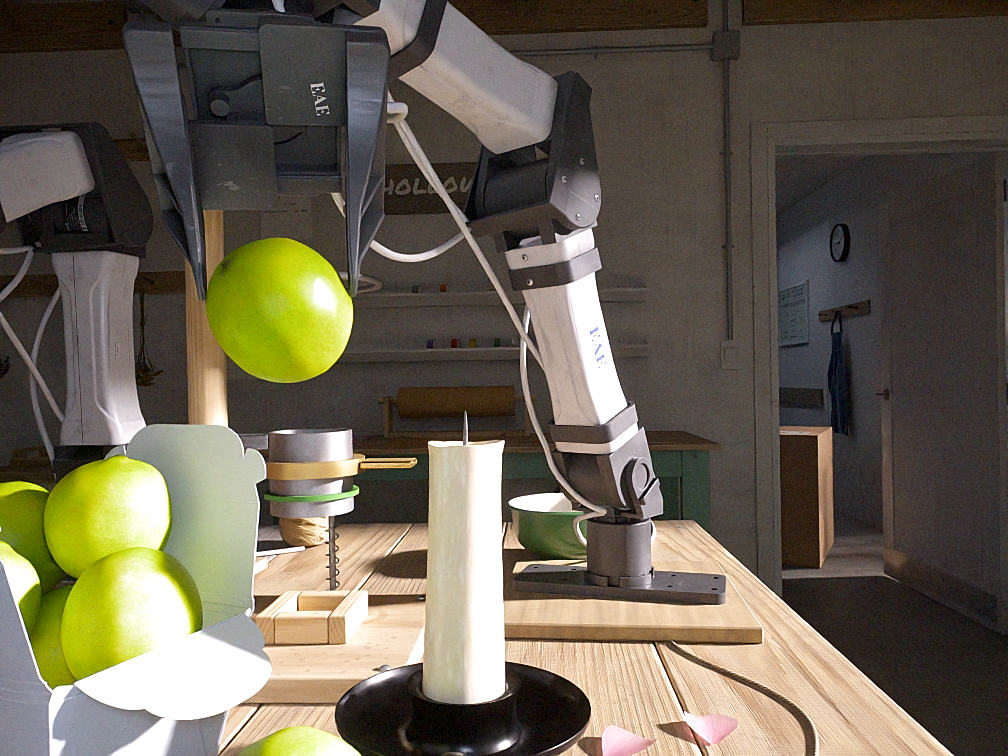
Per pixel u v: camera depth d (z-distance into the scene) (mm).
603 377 676
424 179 3046
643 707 498
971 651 2998
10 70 3134
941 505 3579
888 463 4064
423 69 537
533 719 413
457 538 383
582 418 672
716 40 2974
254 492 431
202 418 601
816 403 6494
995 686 2662
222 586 431
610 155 3034
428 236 3067
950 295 3475
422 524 1148
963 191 3353
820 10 2958
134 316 3120
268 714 498
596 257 652
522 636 632
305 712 500
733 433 3021
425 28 513
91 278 734
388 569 877
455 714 371
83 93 3122
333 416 3088
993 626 3198
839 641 3137
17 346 686
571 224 610
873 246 5403
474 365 3063
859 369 5675
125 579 363
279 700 514
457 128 3059
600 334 673
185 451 457
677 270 3026
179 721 381
